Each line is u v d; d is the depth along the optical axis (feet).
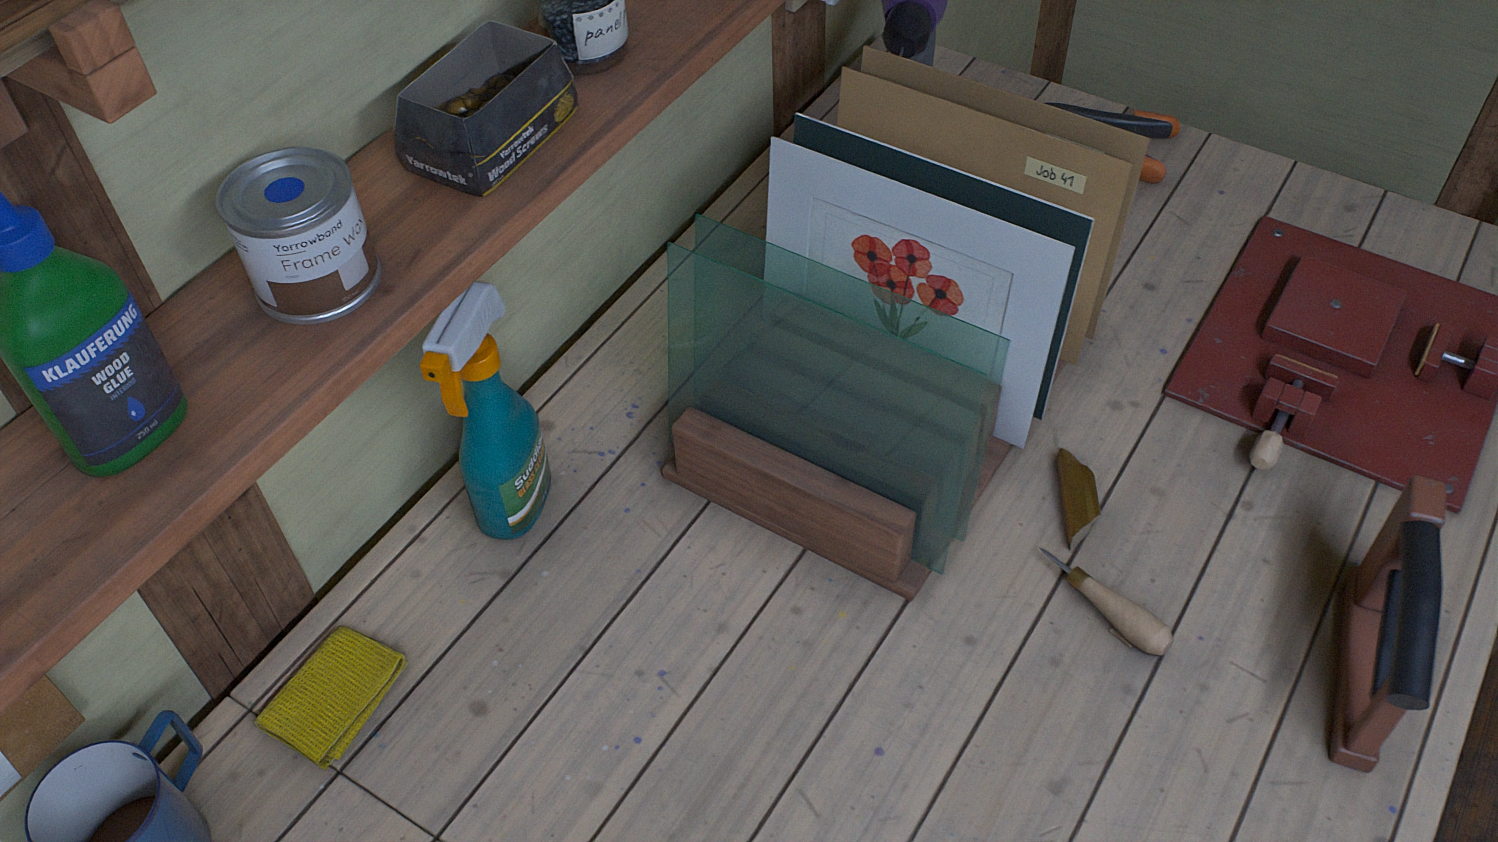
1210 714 2.956
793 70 4.470
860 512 3.058
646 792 2.873
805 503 3.143
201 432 2.259
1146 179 4.183
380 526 3.498
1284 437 3.453
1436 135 6.473
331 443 3.182
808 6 4.375
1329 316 3.655
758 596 3.203
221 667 3.118
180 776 2.843
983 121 3.335
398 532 3.363
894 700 3.004
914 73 3.504
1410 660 2.562
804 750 2.929
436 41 2.932
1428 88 6.338
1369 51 6.379
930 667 3.058
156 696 2.998
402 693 3.053
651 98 2.874
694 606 3.189
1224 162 4.256
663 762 2.920
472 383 2.998
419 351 3.338
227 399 2.309
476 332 2.874
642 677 3.064
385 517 3.501
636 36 3.029
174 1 2.308
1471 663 3.019
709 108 4.128
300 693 3.016
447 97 2.784
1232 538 3.274
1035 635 3.107
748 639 3.123
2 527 2.134
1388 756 2.874
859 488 3.105
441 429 3.563
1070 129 3.342
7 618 2.016
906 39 3.696
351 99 2.778
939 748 2.922
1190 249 3.984
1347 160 6.834
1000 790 2.852
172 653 2.987
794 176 3.314
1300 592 3.162
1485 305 3.753
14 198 2.165
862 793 2.857
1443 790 2.817
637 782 2.890
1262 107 6.903
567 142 2.770
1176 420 3.535
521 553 3.308
